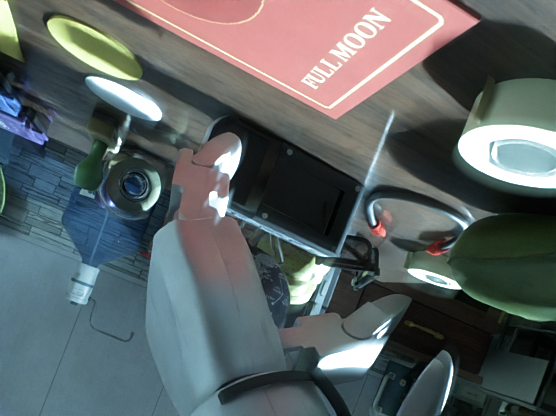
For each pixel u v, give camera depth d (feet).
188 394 0.668
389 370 6.812
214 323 0.633
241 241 0.709
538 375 11.636
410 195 1.189
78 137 1.995
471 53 0.635
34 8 0.998
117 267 6.401
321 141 1.094
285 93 0.939
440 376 0.724
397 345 5.586
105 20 0.931
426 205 1.180
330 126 1.003
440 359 0.896
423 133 0.885
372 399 7.248
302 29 0.710
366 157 1.085
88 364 6.447
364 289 5.509
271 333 0.662
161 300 0.721
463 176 0.992
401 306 0.844
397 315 0.827
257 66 0.864
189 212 0.732
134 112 1.383
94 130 1.533
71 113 1.676
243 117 1.132
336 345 0.743
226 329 0.634
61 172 6.174
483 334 5.831
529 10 0.535
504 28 0.573
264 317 0.663
